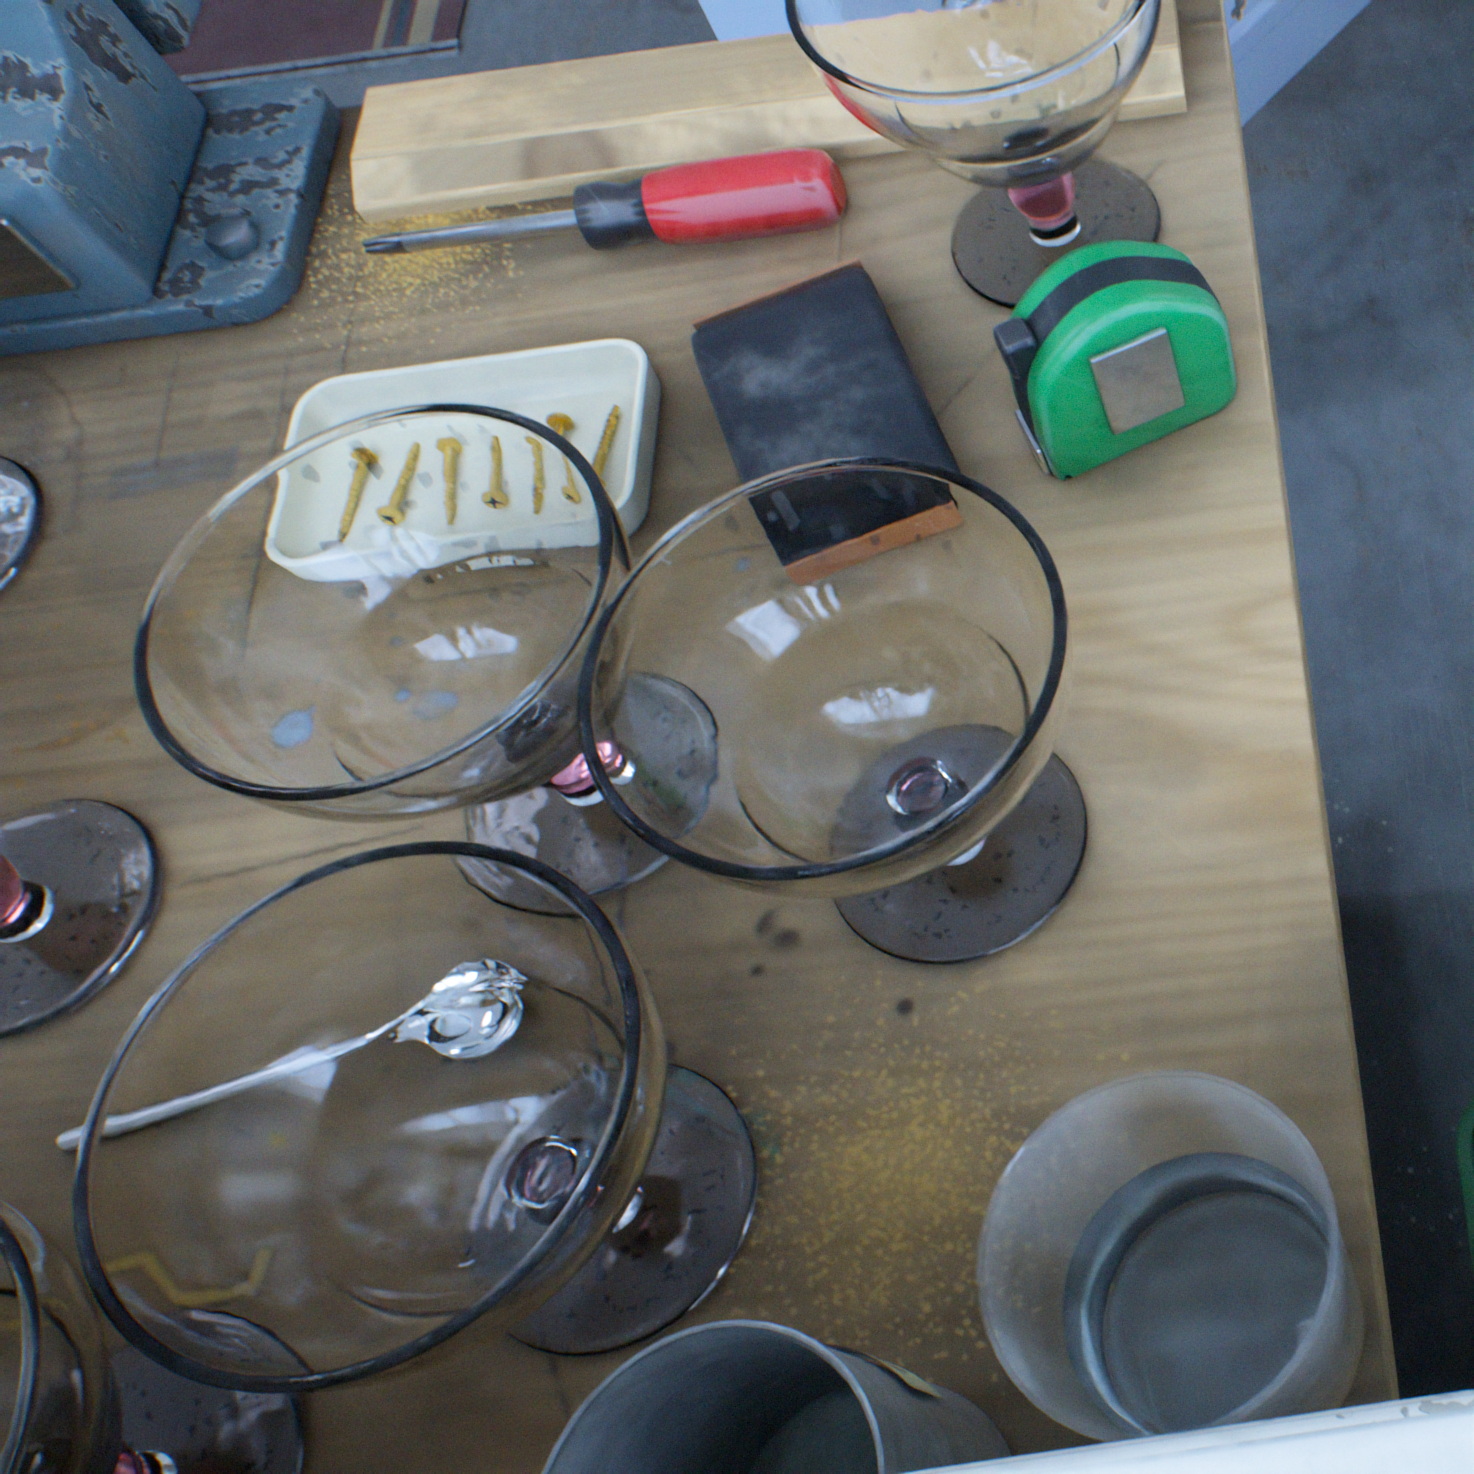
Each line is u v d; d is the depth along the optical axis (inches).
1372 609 63.16
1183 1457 8.36
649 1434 13.75
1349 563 64.24
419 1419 16.92
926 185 25.14
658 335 23.96
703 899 19.57
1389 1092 54.10
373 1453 16.79
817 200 24.10
